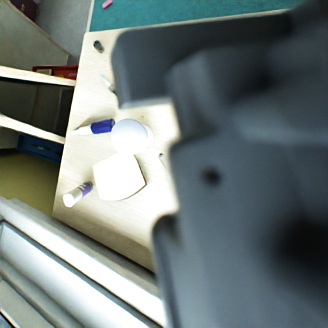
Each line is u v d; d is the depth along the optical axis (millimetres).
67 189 438
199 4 1017
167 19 1092
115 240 365
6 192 573
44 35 1140
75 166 437
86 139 434
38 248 360
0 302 313
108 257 352
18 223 406
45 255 348
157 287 276
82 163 429
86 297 297
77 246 334
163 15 1108
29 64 1050
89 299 295
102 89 435
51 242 357
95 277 305
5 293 330
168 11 1097
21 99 1028
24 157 1042
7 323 290
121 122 248
